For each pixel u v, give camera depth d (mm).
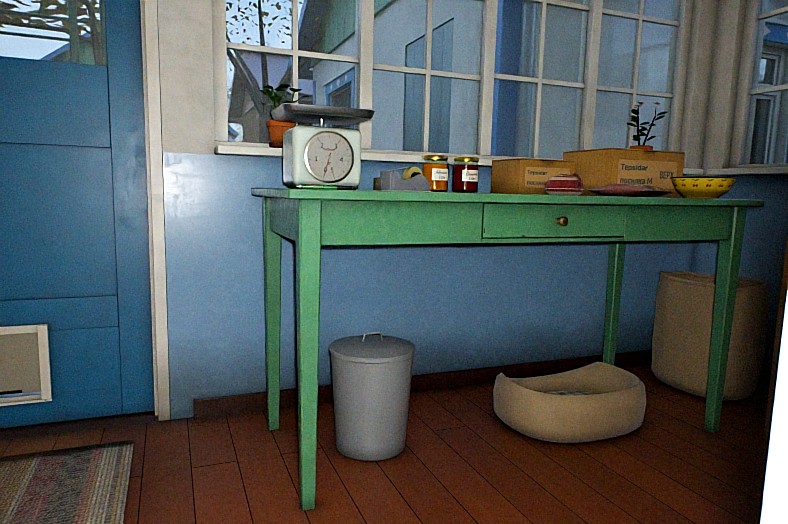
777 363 1734
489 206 1396
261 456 1574
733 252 1724
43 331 1696
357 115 1468
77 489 1373
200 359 1816
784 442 187
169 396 1797
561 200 1423
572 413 1674
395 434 1574
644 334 2527
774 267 2233
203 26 1690
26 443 1622
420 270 2068
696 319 2088
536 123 2236
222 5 1737
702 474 1535
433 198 1289
